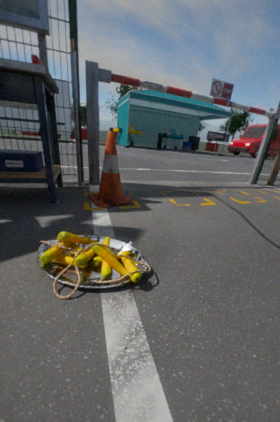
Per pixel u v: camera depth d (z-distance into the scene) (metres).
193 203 1.427
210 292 0.576
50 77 0.923
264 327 0.474
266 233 1.036
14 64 0.769
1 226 0.821
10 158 1.036
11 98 0.845
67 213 1.025
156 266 0.671
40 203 1.122
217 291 0.583
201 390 0.337
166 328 0.449
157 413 0.300
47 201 1.165
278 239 0.978
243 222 1.159
